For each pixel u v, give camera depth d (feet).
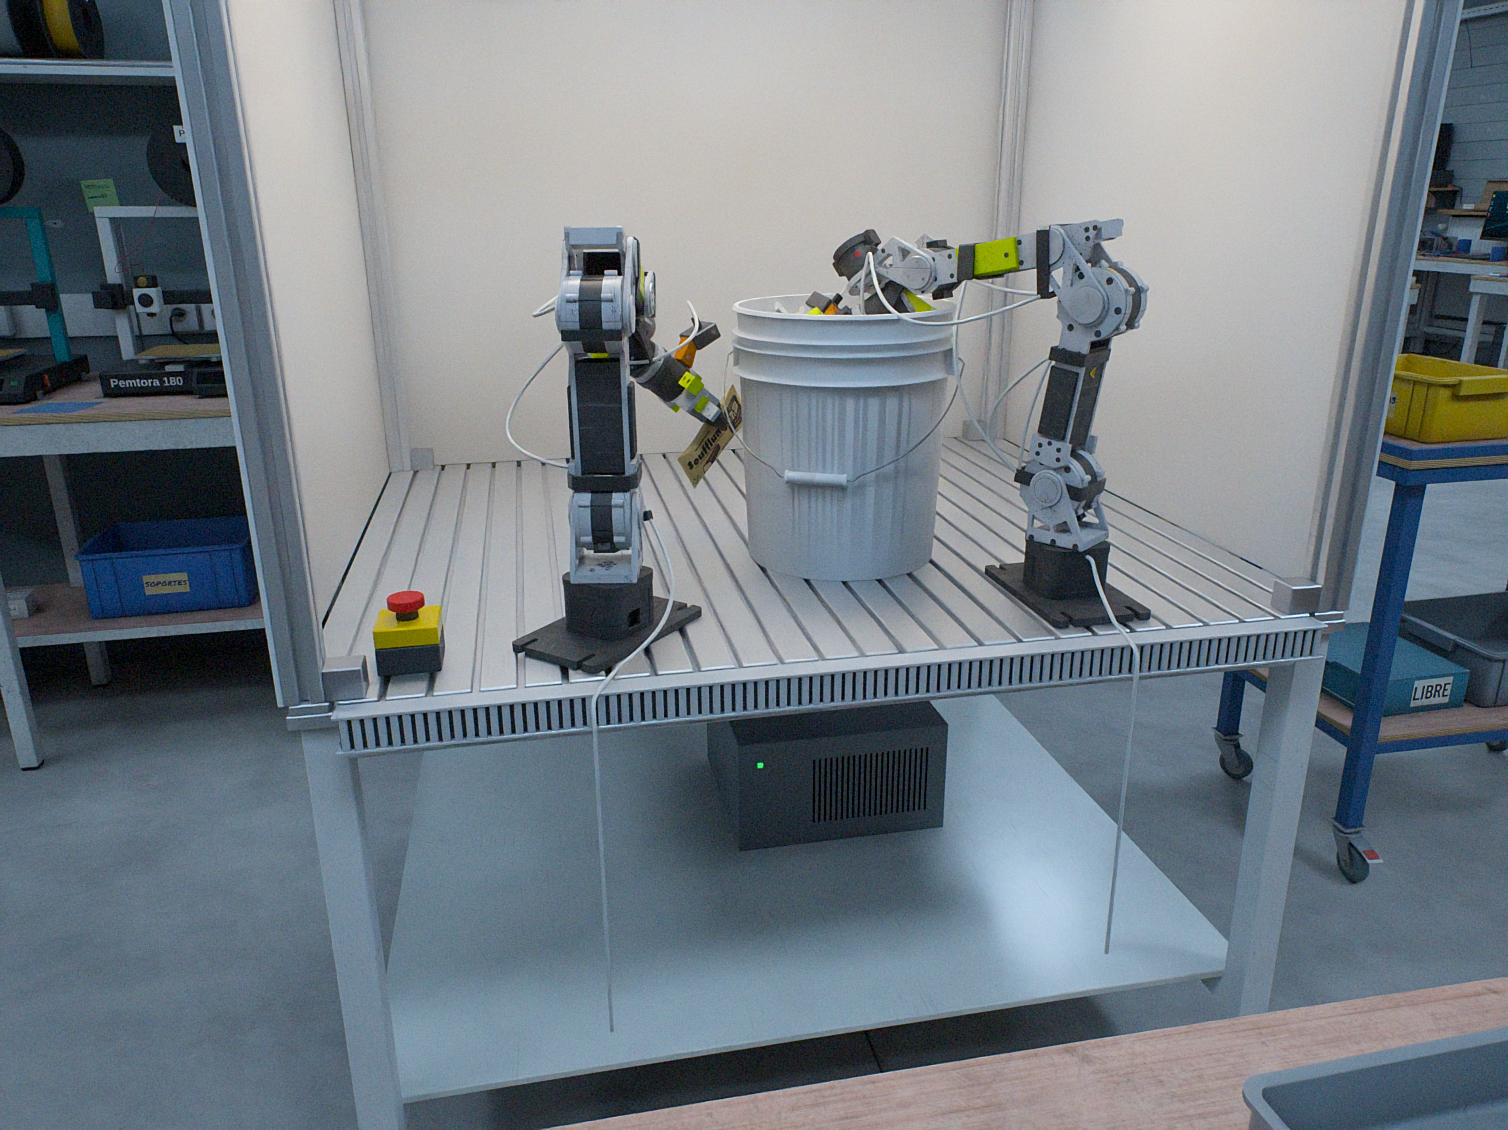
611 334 3.861
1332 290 4.433
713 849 6.157
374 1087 4.297
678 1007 4.976
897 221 7.108
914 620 4.492
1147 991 6.159
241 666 10.499
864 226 7.076
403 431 6.777
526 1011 4.964
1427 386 6.529
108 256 8.777
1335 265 4.408
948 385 7.522
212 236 3.245
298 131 4.732
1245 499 5.059
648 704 3.880
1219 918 6.764
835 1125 1.850
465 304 6.745
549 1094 5.497
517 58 6.387
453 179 6.517
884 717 6.225
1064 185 6.515
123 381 8.456
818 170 6.912
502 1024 4.889
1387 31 4.080
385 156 6.409
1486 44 26.761
